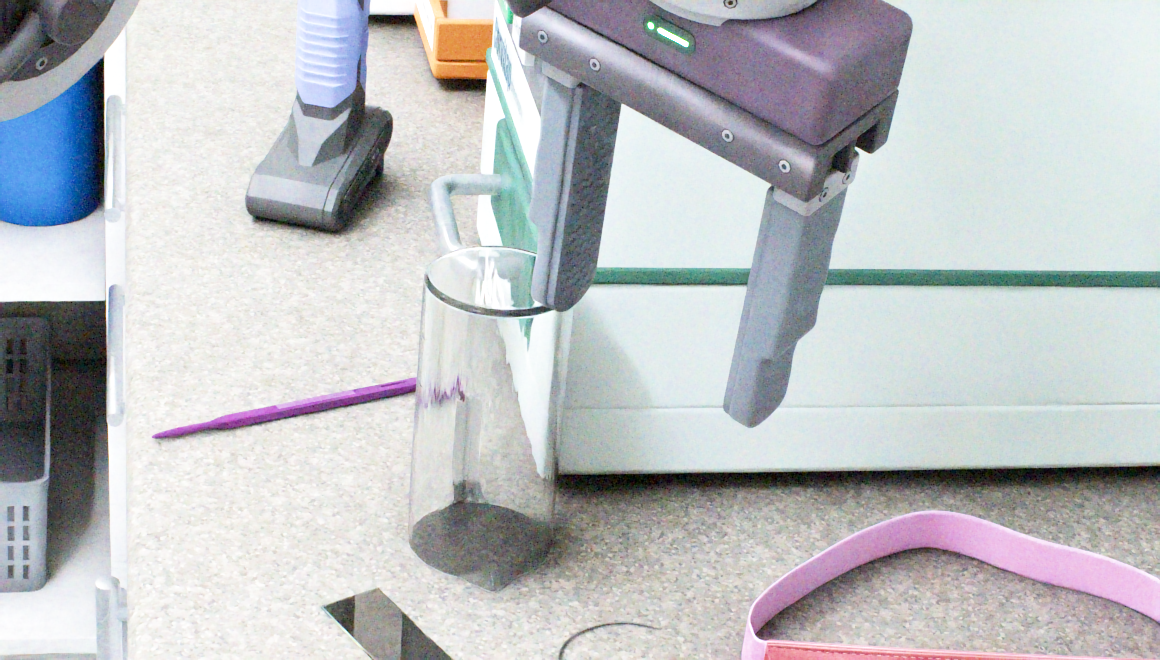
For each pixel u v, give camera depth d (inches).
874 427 37.75
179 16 55.36
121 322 64.35
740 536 36.74
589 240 30.22
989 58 34.79
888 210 35.79
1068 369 37.84
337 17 44.45
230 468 37.18
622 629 34.15
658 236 35.34
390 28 55.82
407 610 34.09
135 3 19.32
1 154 79.79
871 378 37.27
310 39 44.81
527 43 27.66
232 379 39.78
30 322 94.99
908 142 35.27
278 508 36.25
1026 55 34.87
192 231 44.84
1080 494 38.86
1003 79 35.00
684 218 35.26
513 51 40.32
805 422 37.47
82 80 79.32
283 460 37.55
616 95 27.12
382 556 35.31
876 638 34.51
